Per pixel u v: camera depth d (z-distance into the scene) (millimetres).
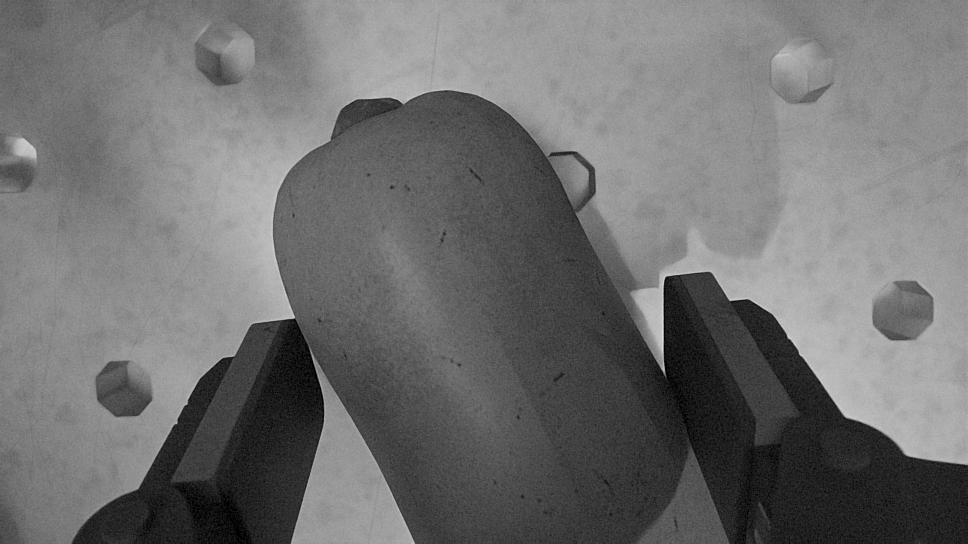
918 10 134
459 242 94
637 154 138
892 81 135
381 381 97
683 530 98
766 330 100
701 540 99
